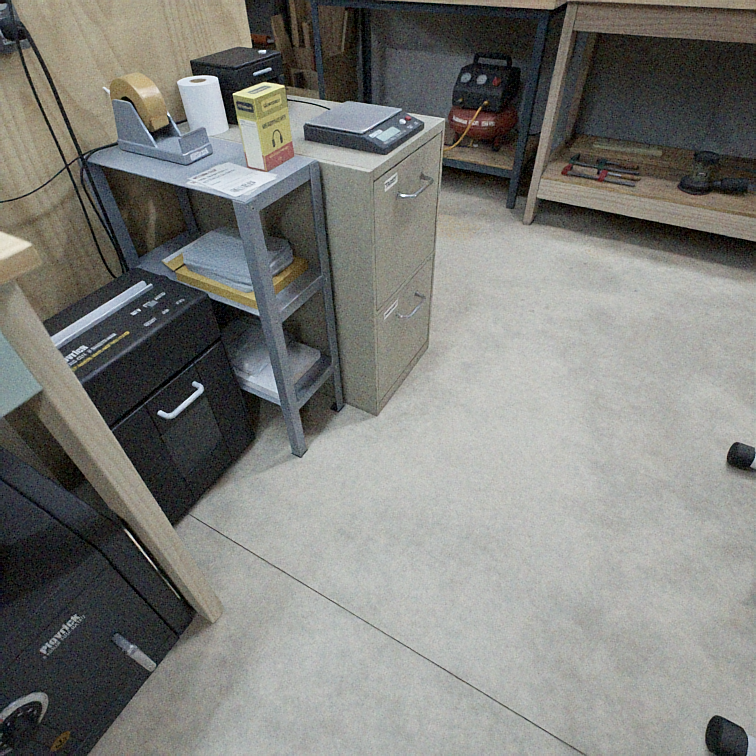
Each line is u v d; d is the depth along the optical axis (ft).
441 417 4.814
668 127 7.581
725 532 3.886
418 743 2.955
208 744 2.974
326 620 3.474
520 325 5.823
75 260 3.603
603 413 4.806
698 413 4.779
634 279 6.466
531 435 4.629
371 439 4.636
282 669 3.257
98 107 3.378
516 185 7.712
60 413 1.859
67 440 2.082
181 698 3.150
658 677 3.177
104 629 2.674
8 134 2.976
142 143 3.262
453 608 3.514
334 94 9.149
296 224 3.746
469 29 8.106
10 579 2.335
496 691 3.140
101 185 3.450
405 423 4.769
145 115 3.142
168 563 2.789
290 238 3.875
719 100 7.079
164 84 3.742
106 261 3.821
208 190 2.899
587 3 5.578
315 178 3.264
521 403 4.924
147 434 3.345
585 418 4.765
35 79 3.001
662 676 3.181
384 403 4.896
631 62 7.313
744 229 6.182
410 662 3.271
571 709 3.062
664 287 6.320
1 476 2.767
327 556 3.814
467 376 5.220
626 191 6.590
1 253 1.433
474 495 4.176
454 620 3.455
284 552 3.845
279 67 3.904
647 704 3.073
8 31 2.620
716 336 5.601
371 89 9.563
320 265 3.825
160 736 3.008
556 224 7.597
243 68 3.602
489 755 2.907
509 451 4.500
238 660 3.302
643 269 6.634
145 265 3.928
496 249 7.095
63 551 2.431
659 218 6.593
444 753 2.918
